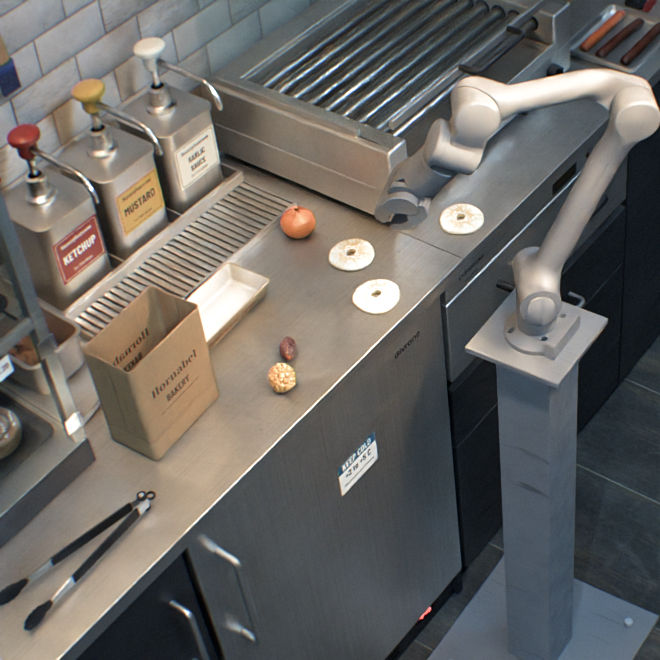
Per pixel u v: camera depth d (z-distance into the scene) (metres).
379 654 2.650
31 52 2.206
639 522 3.065
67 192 2.155
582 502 3.114
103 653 1.842
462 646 2.824
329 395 2.088
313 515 2.216
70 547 1.844
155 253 2.315
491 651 2.813
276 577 2.186
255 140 2.431
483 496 2.794
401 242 2.332
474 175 2.462
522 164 2.482
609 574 2.963
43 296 2.228
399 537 2.526
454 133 1.873
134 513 1.886
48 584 1.822
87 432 2.031
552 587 2.576
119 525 1.867
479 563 2.997
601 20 2.831
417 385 2.359
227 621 2.104
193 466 1.977
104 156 2.213
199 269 2.276
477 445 2.671
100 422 2.045
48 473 1.909
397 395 2.310
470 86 1.858
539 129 2.560
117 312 2.220
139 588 1.837
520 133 2.553
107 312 2.206
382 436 2.319
